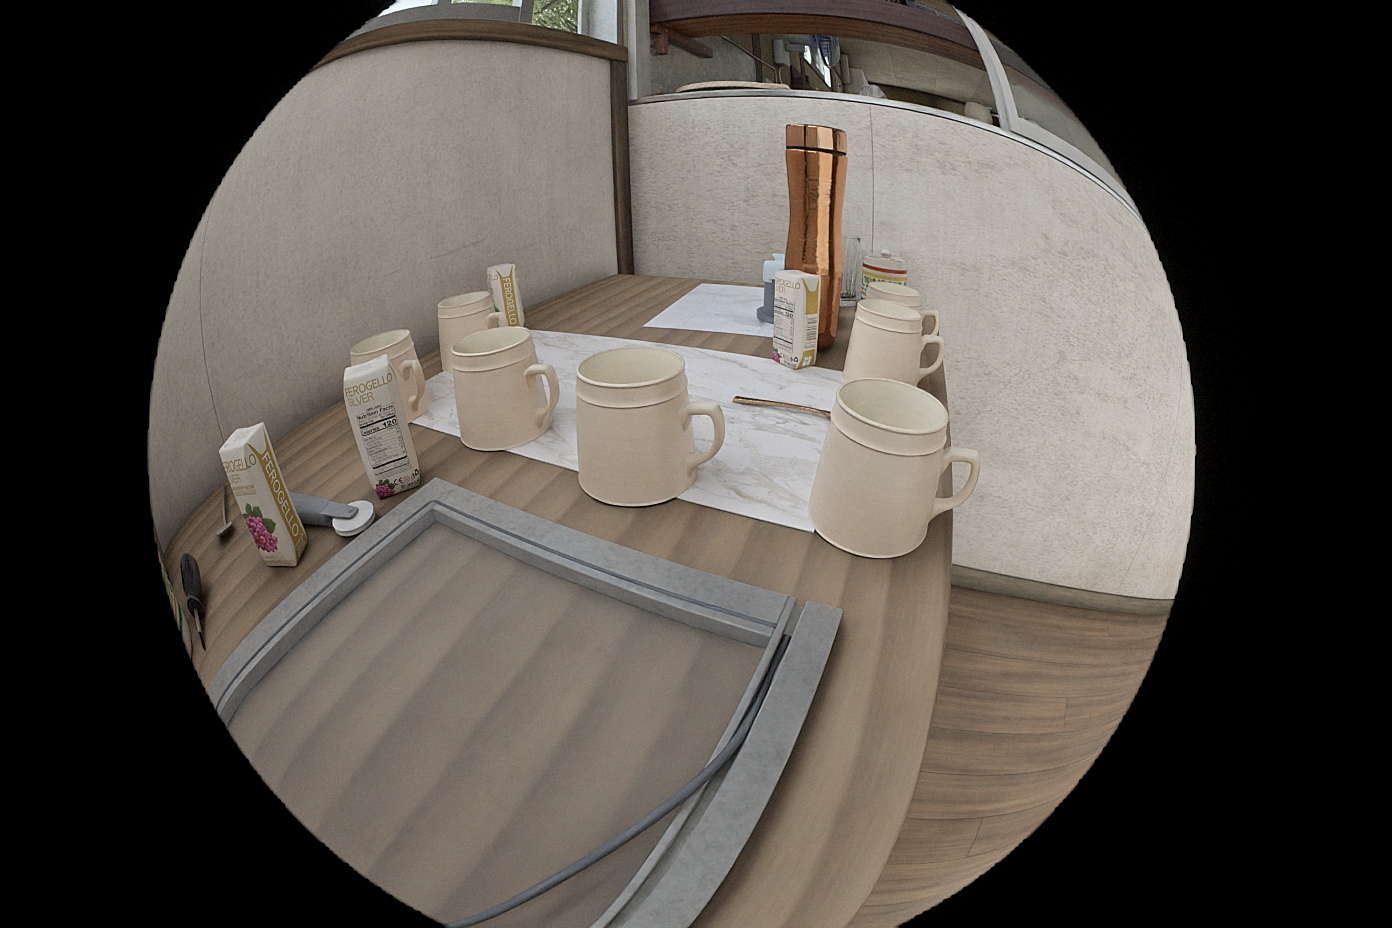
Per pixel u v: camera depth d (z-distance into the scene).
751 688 0.200
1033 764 0.577
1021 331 0.779
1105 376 0.694
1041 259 0.684
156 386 0.211
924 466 0.255
